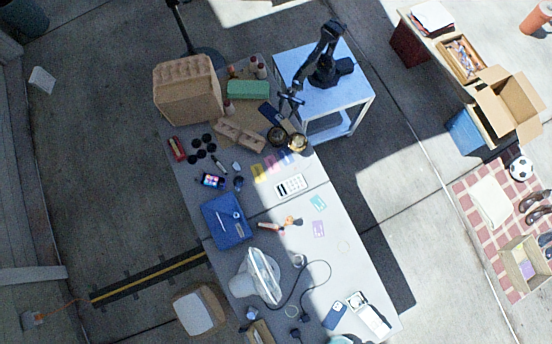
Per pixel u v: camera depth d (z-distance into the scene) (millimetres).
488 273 2216
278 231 1573
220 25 2773
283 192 1612
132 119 2533
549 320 2106
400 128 2519
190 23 2785
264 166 1667
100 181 2397
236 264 1542
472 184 2392
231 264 1541
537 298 2152
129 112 2550
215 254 1553
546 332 2082
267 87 1705
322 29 1423
